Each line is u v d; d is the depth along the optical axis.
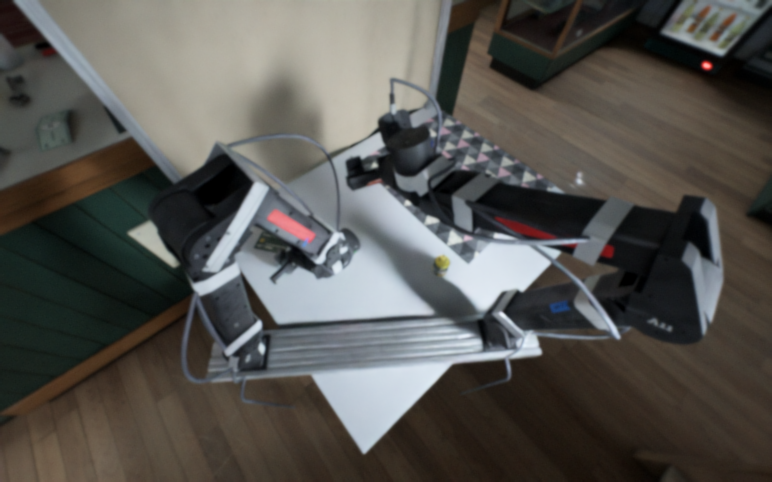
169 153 0.629
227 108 0.652
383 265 0.747
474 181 0.388
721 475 0.853
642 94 2.380
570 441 1.167
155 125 0.580
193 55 0.545
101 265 0.928
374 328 0.637
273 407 1.221
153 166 0.835
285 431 1.178
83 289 0.942
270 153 0.799
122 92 0.511
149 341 1.354
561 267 0.317
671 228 0.254
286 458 1.132
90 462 1.122
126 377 1.276
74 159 0.678
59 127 0.716
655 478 1.102
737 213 1.760
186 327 0.359
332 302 0.696
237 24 0.553
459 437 1.171
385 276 0.732
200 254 0.303
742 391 1.264
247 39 0.578
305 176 0.903
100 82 0.458
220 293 0.386
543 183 0.887
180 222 0.299
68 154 0.685
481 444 1.160
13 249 0.749
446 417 1.206
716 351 1.349
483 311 0.687
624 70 2.560
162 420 1.194
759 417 1.214
